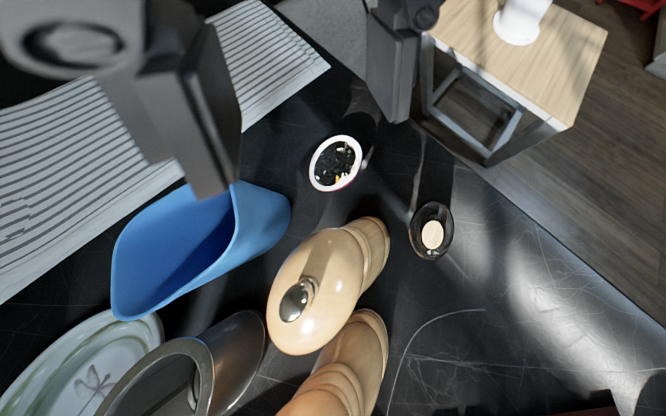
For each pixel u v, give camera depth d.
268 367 0.177
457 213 0.246
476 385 0.181
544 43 0.571
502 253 0.229
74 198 0.221
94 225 0.211
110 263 0.202
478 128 1.193
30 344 0.174
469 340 0.194
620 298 0.217
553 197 1.035
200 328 0.186
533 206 1.008
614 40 1.662
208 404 0.129
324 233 0.139
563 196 1.041
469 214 0.246
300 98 0.306
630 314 0.211
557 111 0.464
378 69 0.089
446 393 0.177
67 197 0.222
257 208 0.180
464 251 0.228
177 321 0.187
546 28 0.604
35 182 0.225
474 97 1.296
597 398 0.182
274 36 0.352
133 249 0.148
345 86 0.321
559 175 1.092
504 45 0.556
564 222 0.983
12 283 0.182
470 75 1.227
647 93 1.413
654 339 0.203
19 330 0.177
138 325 0.177
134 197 0.225
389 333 0.192
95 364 0.167
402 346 0.189
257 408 0.166
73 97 0.277
